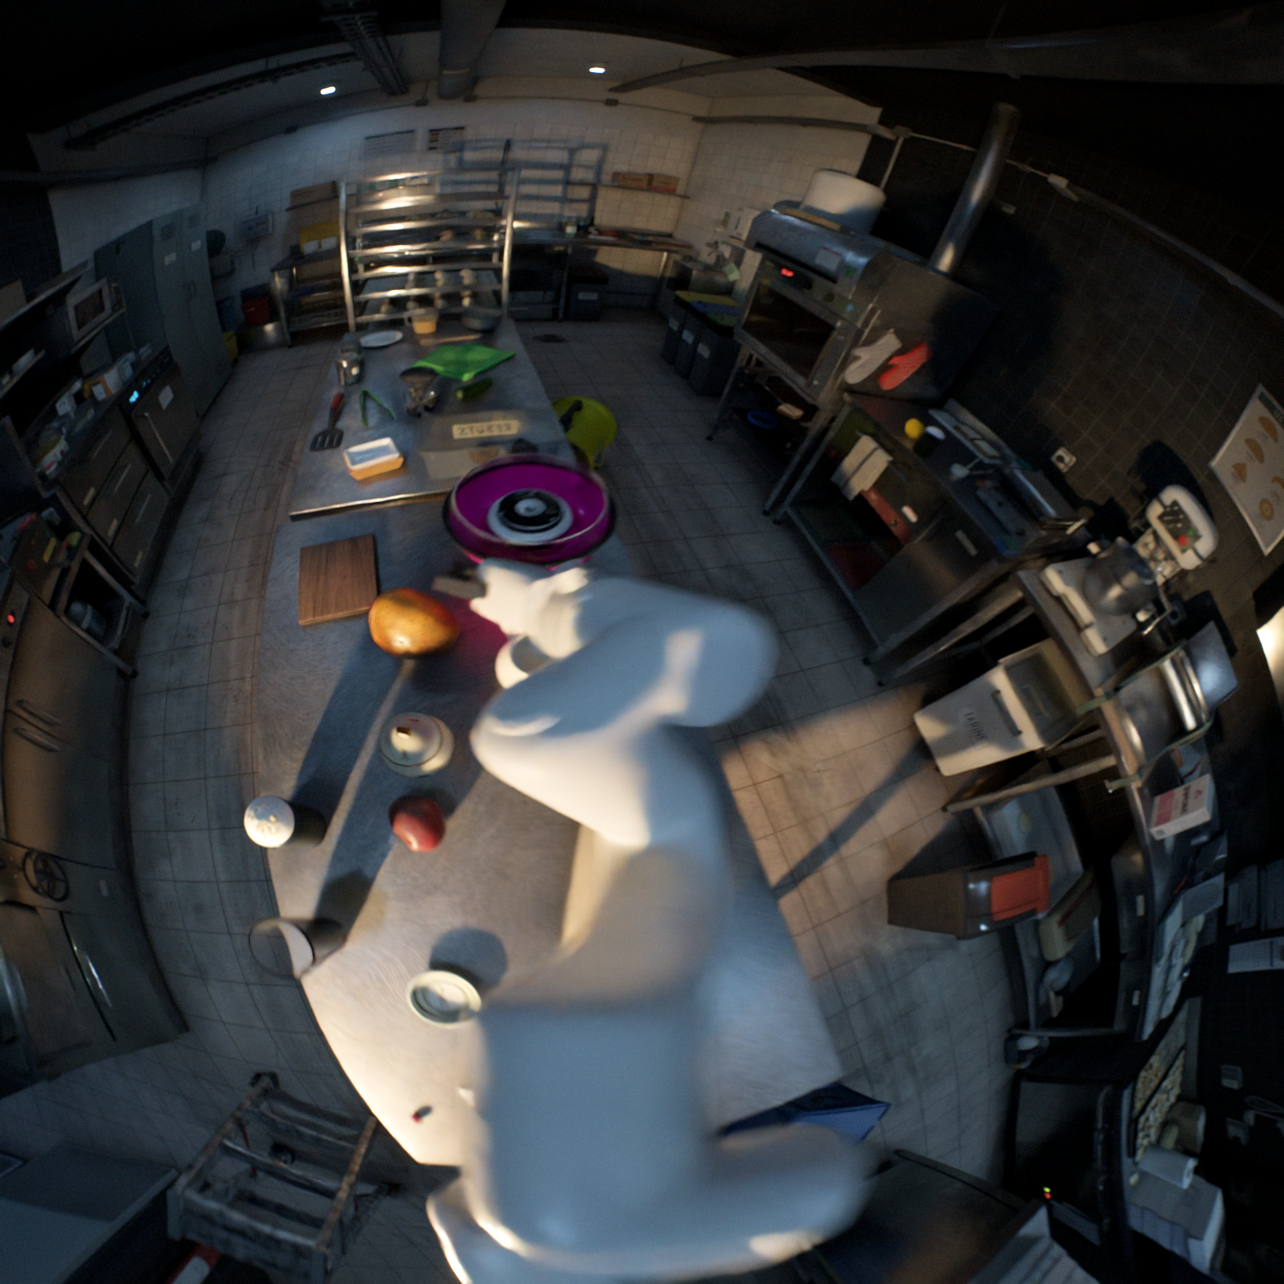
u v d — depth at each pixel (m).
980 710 1.420
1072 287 0.902
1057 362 1.197
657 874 0.225
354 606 0.754
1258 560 0.541
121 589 1.326
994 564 1.284
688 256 3.380
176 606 1.581
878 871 1.452
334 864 0.533
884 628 1.830
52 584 0.862
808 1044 0.456
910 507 1.564
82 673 0.988
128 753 1.193
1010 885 0.990
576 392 2.895
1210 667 0.705
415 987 0.444
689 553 2.183
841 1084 0.893
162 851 1.043
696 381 3.073
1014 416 1.516
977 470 1.522
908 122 0.818
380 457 0.966
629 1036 0.101
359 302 2.869
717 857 0.227
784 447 2.358
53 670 0.821
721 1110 0.373
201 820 1.161
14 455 0.560
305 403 2.500
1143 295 0.569
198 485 1.983
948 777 1.715
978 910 0.973
